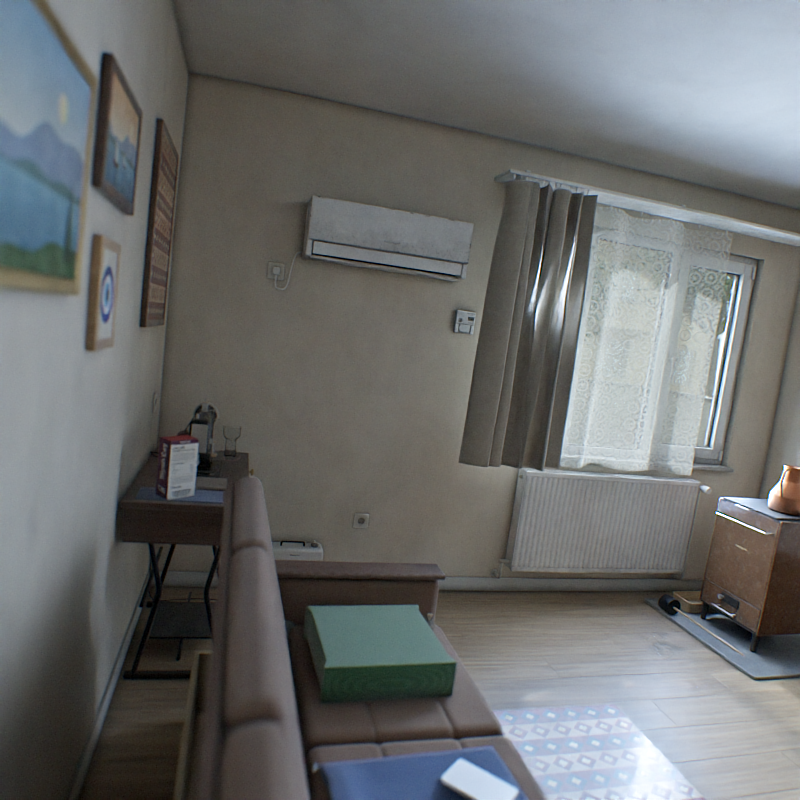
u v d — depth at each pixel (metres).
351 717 1.634
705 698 2.668
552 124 2.919
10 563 1.059
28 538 1.149
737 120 2.562
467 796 1.366
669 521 3.705
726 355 3.846
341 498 3.298
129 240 1.854
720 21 1.840
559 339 3.111
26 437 1.091
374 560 3.398
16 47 0.817
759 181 3.326
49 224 1.043
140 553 2.746
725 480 3.921
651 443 3.771
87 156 1.217
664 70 2.215
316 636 1.851
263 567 1.283
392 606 2.096
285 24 2.236
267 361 3.094
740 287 3.778
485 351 3.063
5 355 0.956
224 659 0.990
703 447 3.910
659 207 3.241
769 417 3.936
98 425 1.673
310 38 2.328
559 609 3.449
